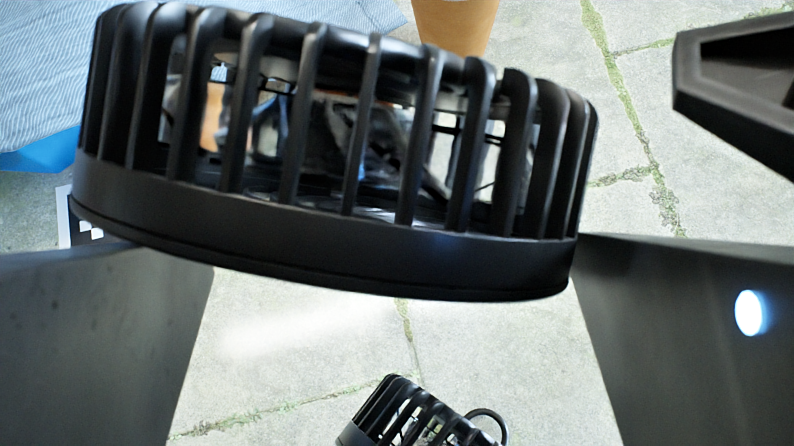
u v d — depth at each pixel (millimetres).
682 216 443
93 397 81
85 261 80
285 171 86
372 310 435
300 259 88
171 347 110
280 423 415
